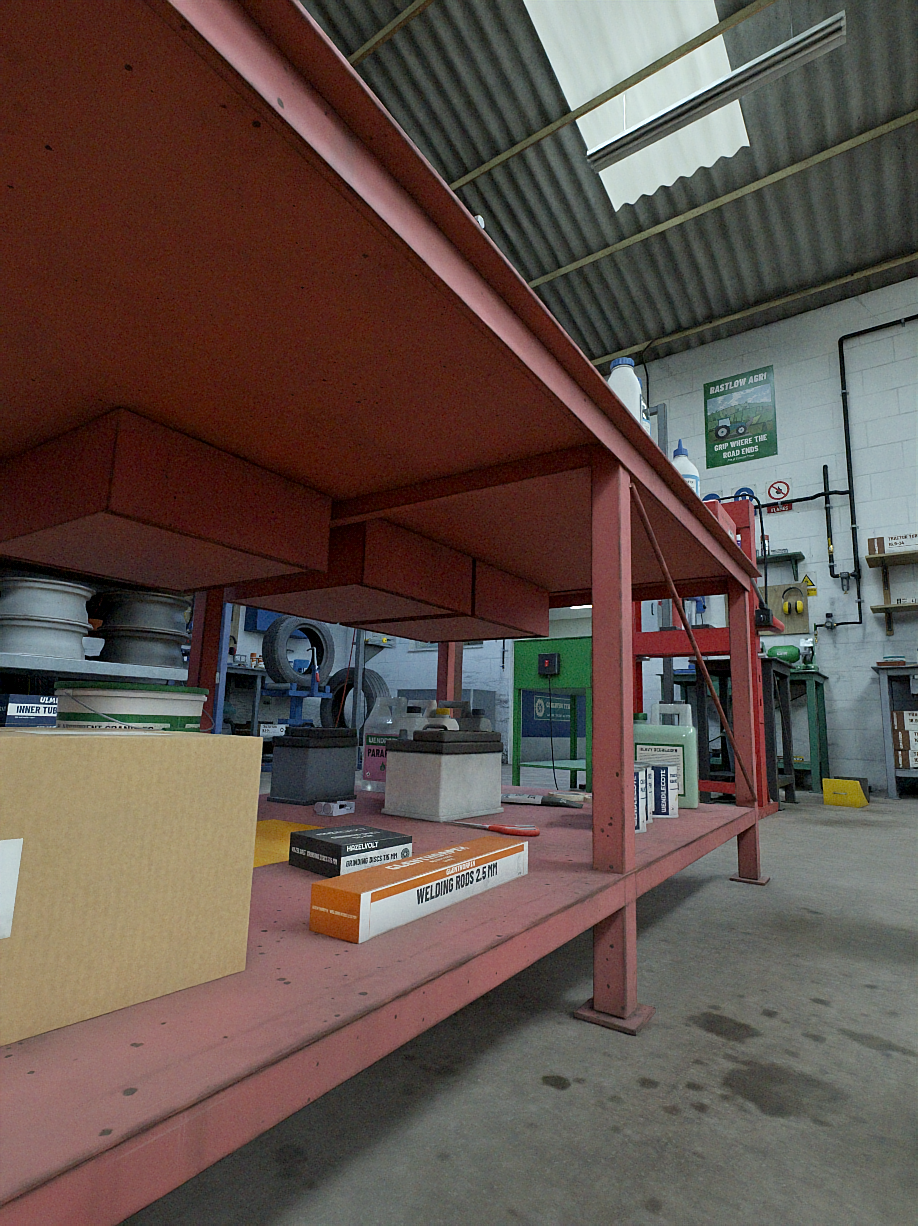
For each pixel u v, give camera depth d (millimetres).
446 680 2429
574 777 4283
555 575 1990
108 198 584
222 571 1360
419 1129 645
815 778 4508
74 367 873
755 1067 785
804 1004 973
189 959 491
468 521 1485
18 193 582
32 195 584
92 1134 317
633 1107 695
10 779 410
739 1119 679
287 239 627
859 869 1969
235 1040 413
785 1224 536
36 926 415
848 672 4984
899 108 4177
